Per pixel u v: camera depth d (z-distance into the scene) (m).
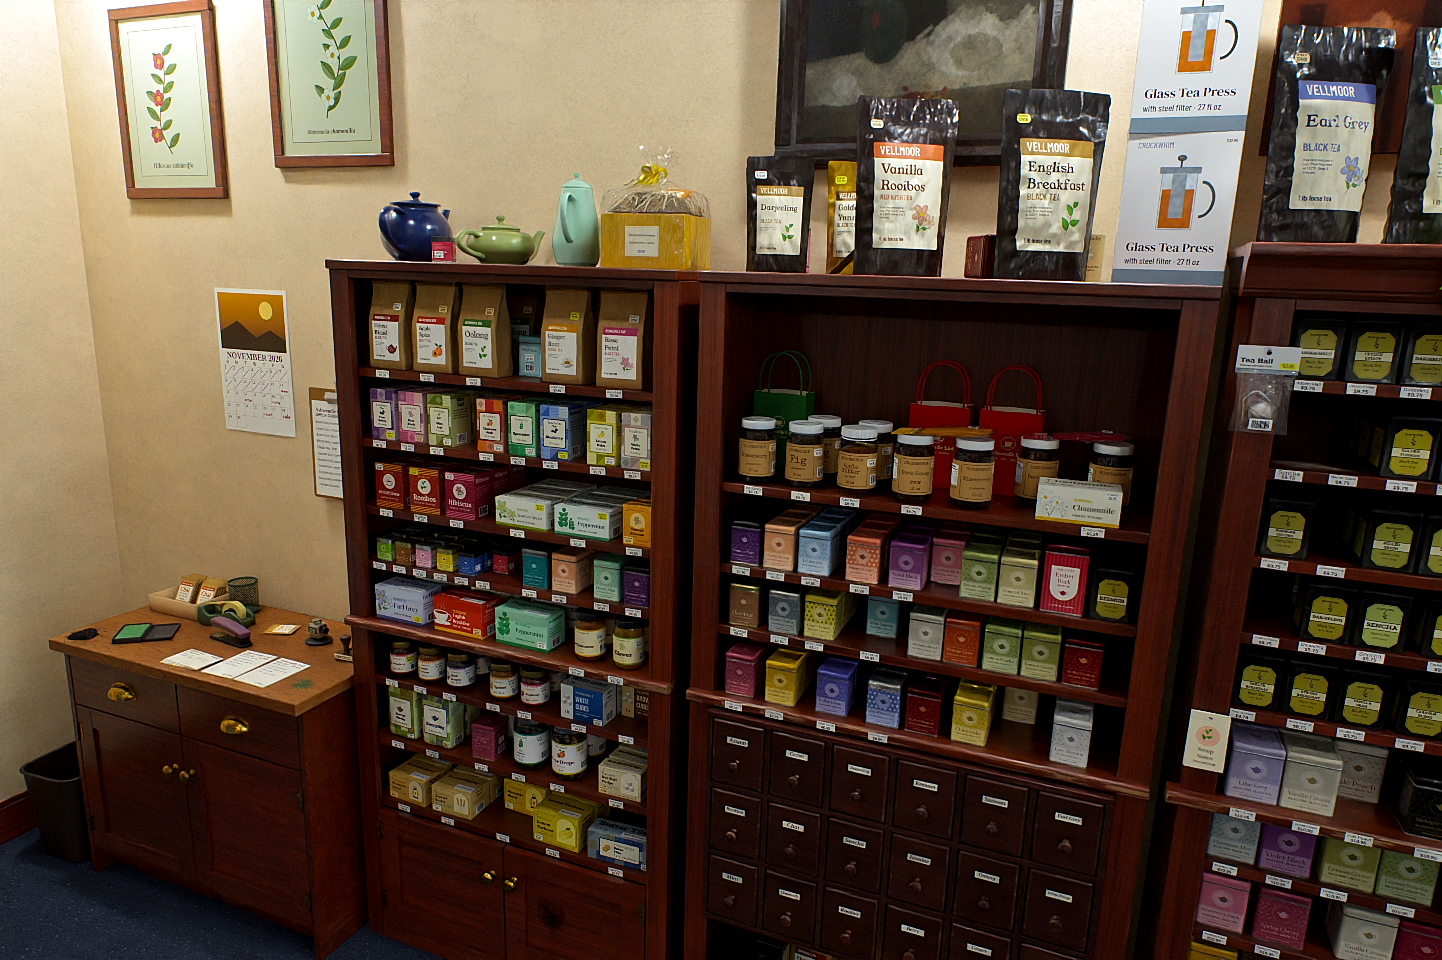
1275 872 1.595
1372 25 1.520
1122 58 1.698
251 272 2.618
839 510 1.999
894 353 1.936
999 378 1.864
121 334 2.874
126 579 3.094
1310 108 1.352
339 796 2.391
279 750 2.301
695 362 1.915
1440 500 1.511
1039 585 1.826
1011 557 1.693
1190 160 1.568
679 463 1.897
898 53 1.817
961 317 1.870
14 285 2.698
